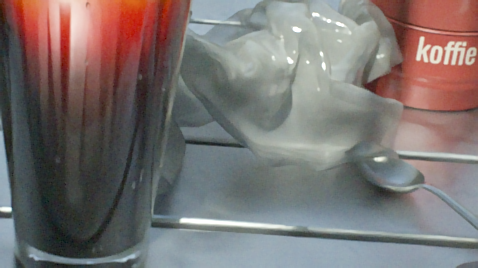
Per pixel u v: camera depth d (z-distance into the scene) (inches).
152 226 21.65
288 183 23.18
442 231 22.12
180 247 20.76
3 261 19.88
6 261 19.89
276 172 23.53
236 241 21.11
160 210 21.81
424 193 23.35
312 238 21.46
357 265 20.80
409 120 26.25
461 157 25.00
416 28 25.93
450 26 25.76
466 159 25.02
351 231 21.87
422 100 26.65
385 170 23.69
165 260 20.35
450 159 25.00
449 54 26.09
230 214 21.92
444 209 22.86
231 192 22.65
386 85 26.90
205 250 20.75
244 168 23.55
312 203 22.57
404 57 26.37
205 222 21.67
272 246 21.08
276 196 22.68
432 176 24.01
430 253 21.39
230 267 20.35
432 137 25.60
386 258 21.10
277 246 21.09
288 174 23.50
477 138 25.77
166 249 20.66
